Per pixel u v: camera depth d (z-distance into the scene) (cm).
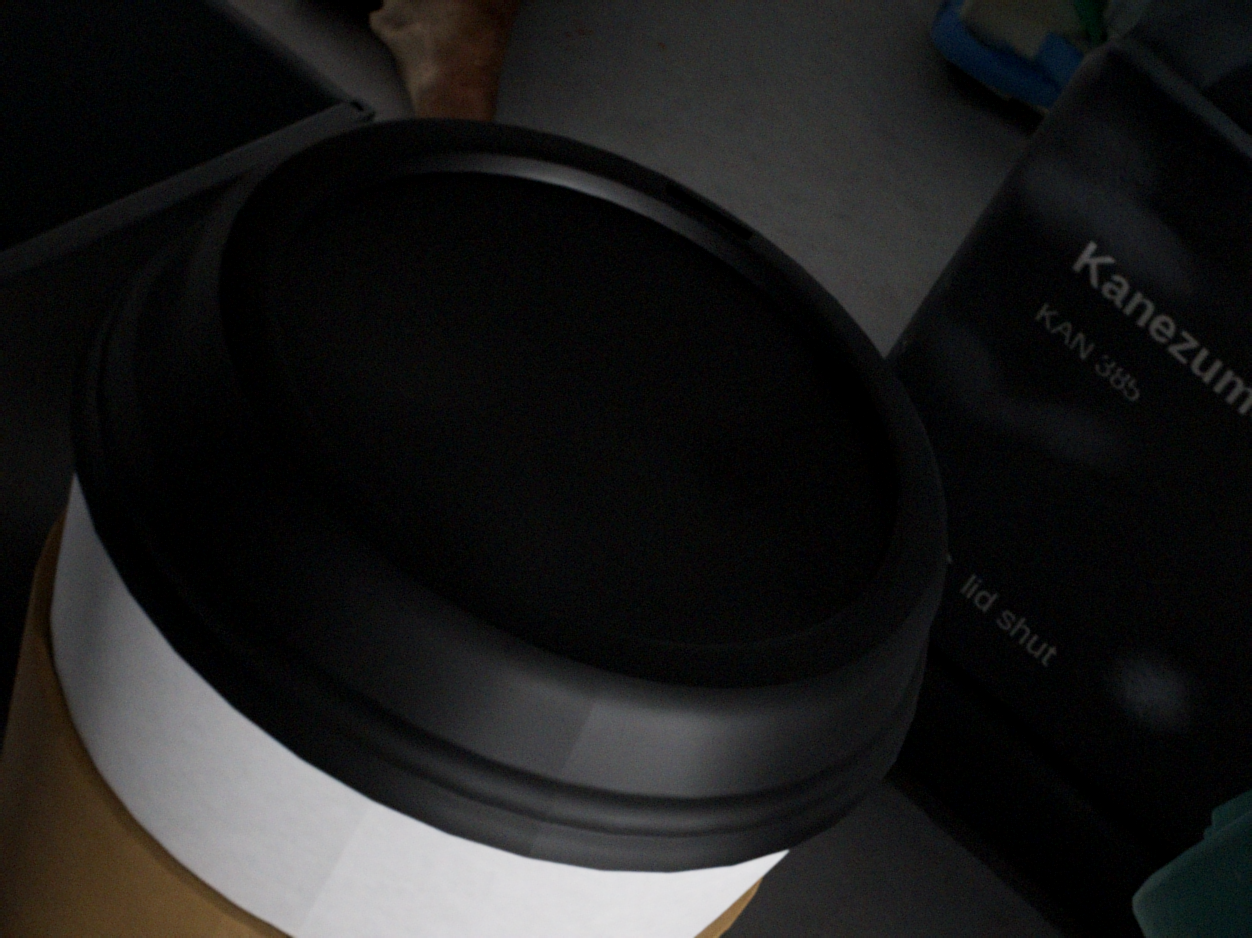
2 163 23.1
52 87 22.3
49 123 22.6
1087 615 27.5
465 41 35.1
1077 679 28.0
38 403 19.1
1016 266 25.8
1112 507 26.6
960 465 27.3
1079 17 44.2
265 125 21.6
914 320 26.9
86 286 18.4
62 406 19.6
